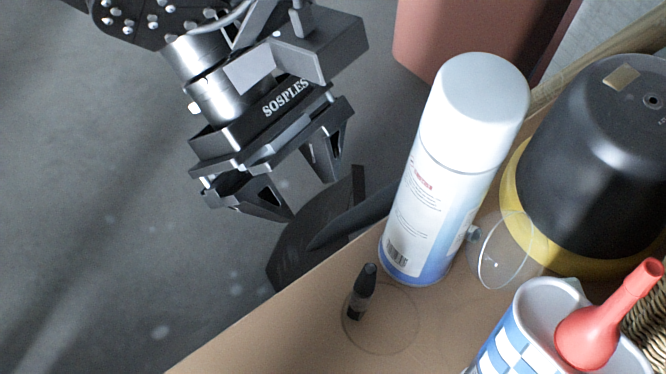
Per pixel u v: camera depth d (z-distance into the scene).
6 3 1.939
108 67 1.883
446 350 0.732
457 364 0.727
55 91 1.835
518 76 0.586
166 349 1.576
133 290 1.626
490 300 0.761
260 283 1.664
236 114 0.615
